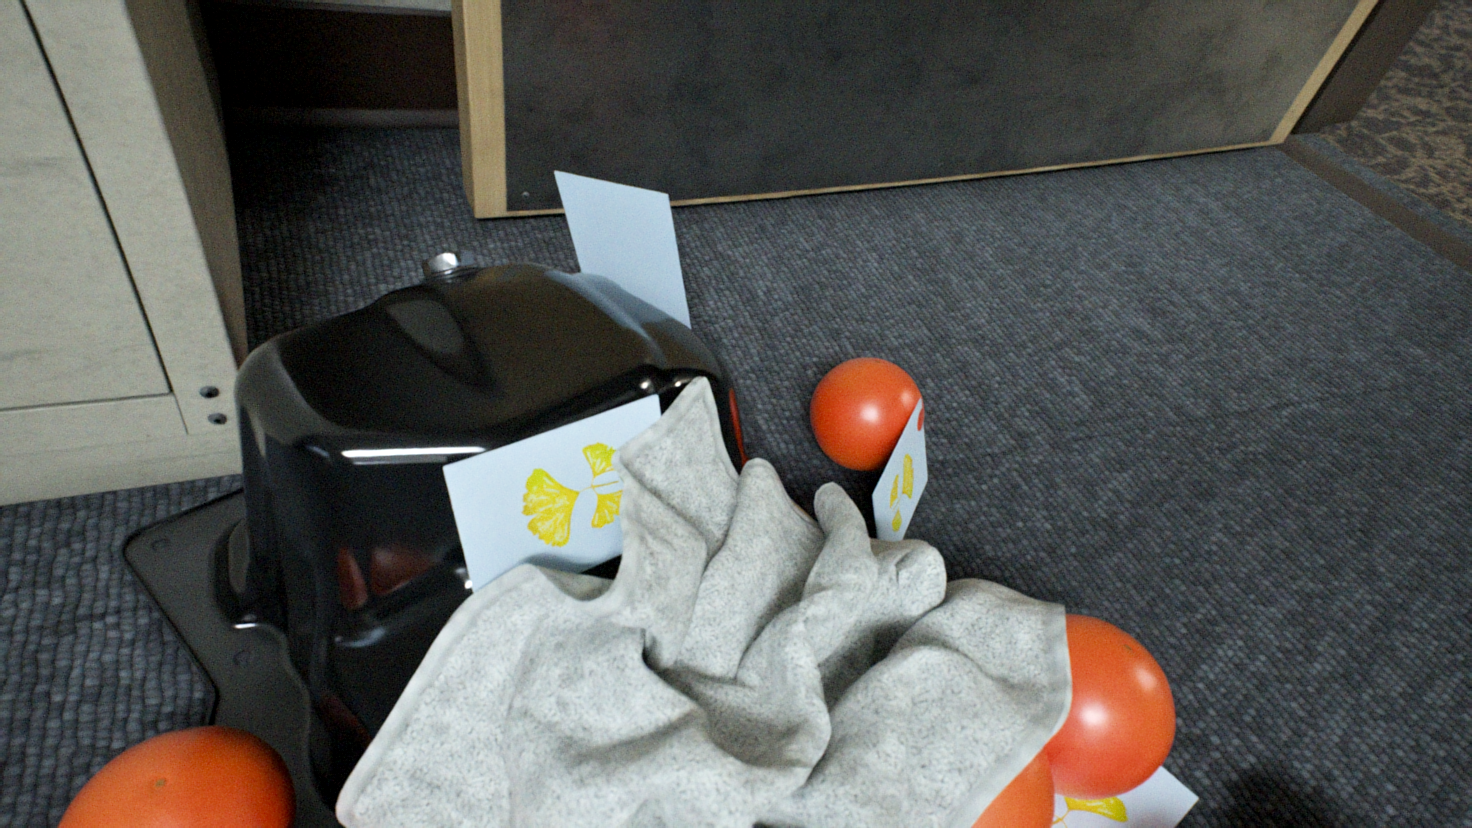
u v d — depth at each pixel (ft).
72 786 1.513
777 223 2.950
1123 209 3.326
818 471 2.208
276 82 2.812
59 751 1.546
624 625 1.221
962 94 2.985
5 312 1.579
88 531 1.818
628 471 1.366
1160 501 2.314
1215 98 3.434
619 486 1.467
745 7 2.517
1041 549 2.143
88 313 1.618
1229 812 1.770
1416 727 1.972
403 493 1.338
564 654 1.304
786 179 2.943
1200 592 2.128
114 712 1.594
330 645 1.427
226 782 1.301
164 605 1.726
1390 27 3.691
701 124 2.698
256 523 1.553
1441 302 3.144
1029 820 1.233
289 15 2.715
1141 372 2.674
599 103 2.540
